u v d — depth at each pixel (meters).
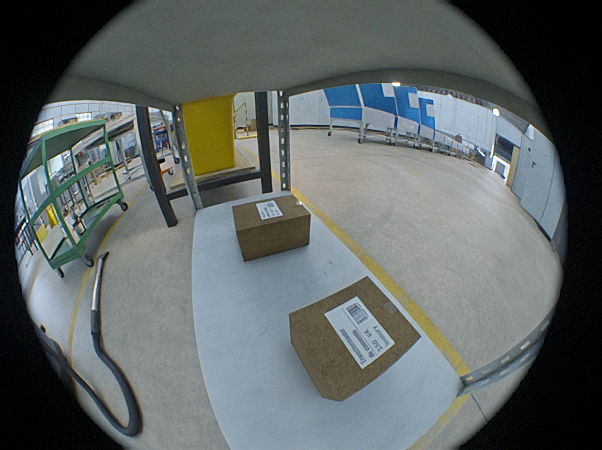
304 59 0.188
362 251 0.606
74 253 0.351
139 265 0.532
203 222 0.567
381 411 0.132
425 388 0.138
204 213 0.618
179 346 0.315
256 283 0.366
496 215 0.853
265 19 0.069
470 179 1.856
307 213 0.410
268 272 0.392
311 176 1.255
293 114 5.051
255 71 0.244
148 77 0.116
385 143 3.544
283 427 0.130
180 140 0.471
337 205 0.889
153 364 0.249
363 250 0.611
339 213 0.824
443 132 12.223
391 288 0.464
